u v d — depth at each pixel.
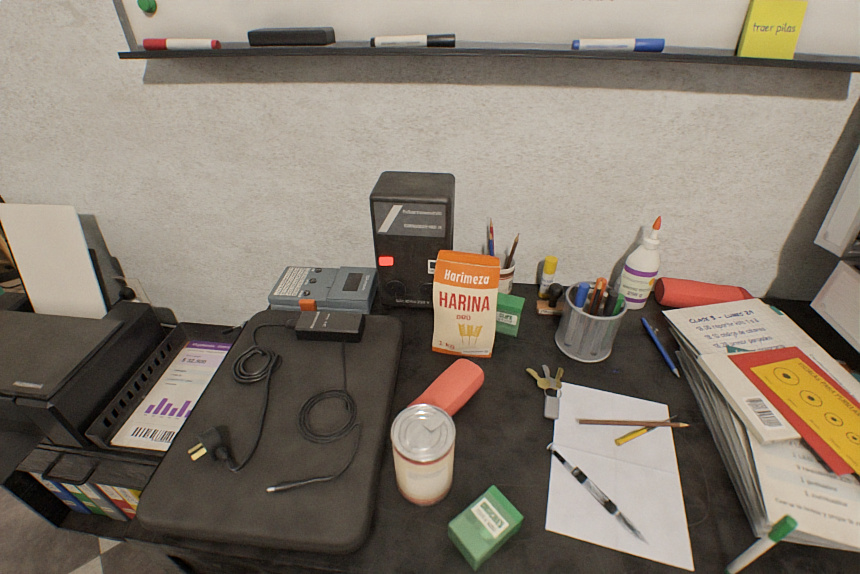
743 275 0.827
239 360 0.651
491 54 0.575
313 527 0.449
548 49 0.563
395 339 0.687
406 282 0.762
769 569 0.441
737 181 0.713
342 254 0.909
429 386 0.616
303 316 0.692
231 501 0.470
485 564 0.455
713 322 0.700
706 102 0.643
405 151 0.751
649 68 0.625
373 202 0.670
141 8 0.623
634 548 0.463
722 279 0.838
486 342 0.687
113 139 0.798
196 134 0.774
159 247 0.956
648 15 0.573
